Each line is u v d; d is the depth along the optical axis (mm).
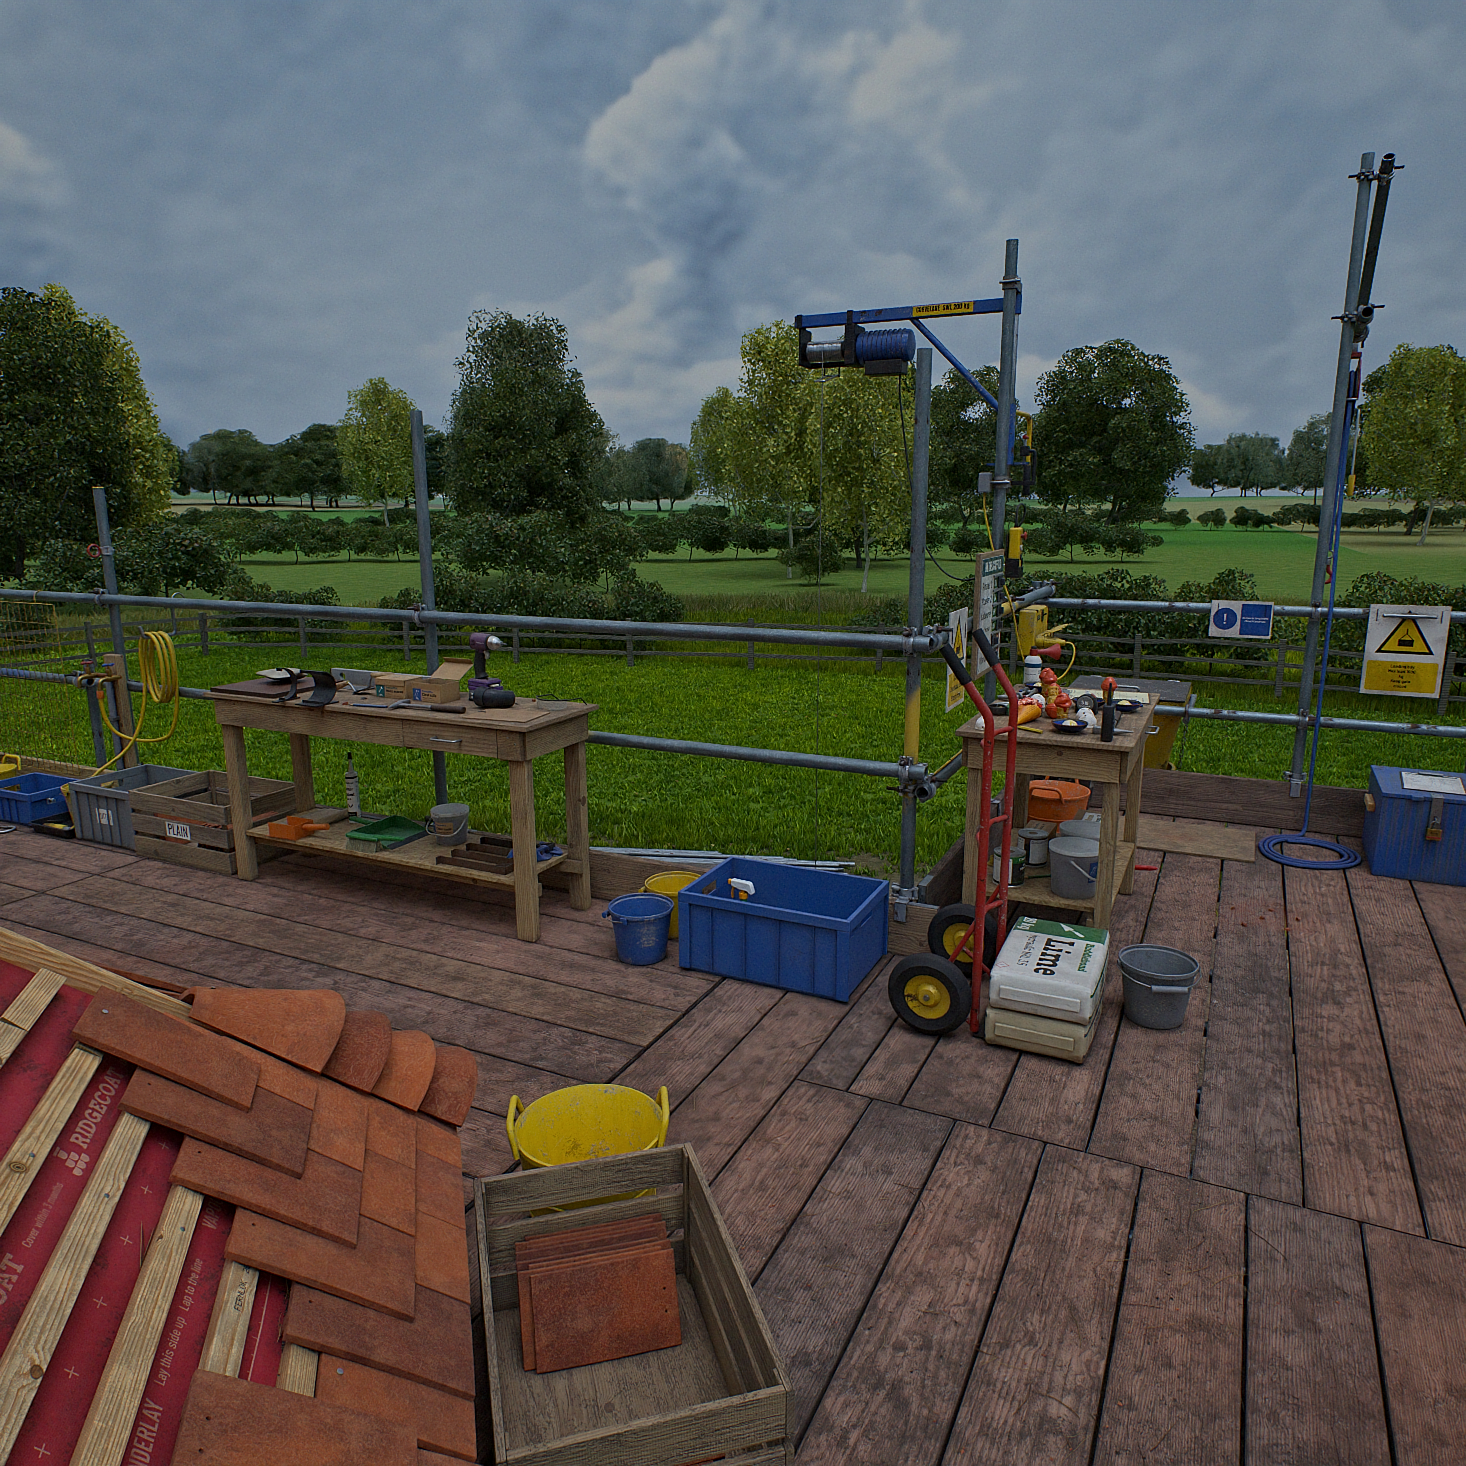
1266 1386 1866
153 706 21548
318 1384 1263
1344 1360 1921
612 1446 1437
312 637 33083
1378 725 4740
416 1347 1388
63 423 44109
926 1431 1780
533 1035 3111
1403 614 4594
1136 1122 2661
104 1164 1316
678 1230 2274
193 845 4819
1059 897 3571
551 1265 1936
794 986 3364
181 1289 1275
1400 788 4367
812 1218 2310
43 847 4848
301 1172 1512
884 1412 1818
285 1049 1764
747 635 3650
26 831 5089
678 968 3553
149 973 3538
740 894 3683
